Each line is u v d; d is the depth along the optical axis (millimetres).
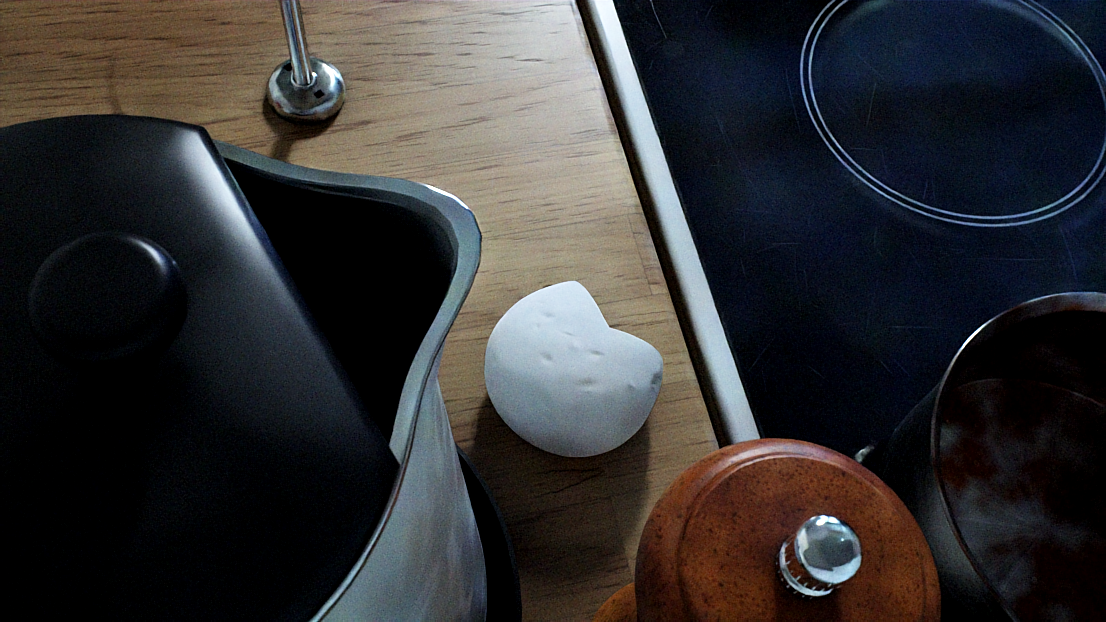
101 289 174
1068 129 520
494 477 417
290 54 461
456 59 504
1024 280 481
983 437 441
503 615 375
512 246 463
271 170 221
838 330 463
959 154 508
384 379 328
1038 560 420
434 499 230
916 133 512
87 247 177
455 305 211
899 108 518
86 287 174
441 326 209
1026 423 445
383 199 224
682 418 434
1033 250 488
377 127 484
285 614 178
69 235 199
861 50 532
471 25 514
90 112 476
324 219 235
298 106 475
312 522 183
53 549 175
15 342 188
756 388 448
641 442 428
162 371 189
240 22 504
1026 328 406
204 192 209
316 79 480
